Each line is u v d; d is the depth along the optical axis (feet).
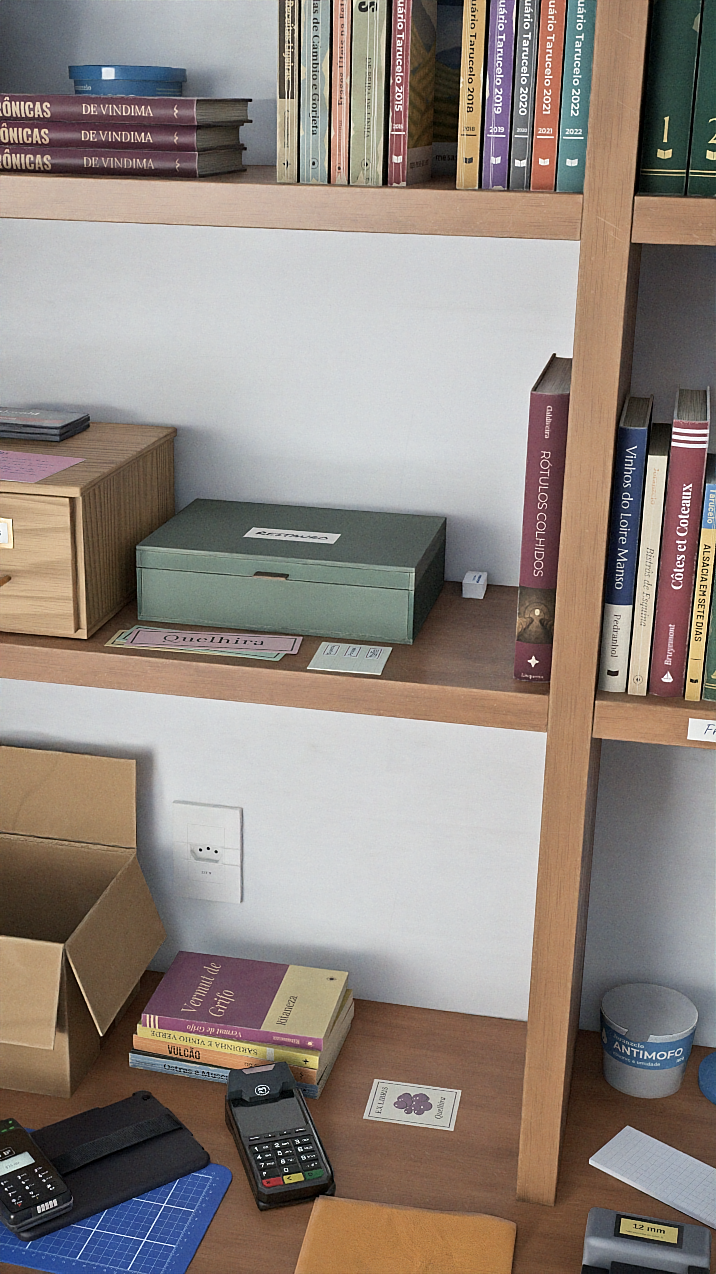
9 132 4.293
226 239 5.170
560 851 4.502
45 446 5.012
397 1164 5.088
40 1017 5.188
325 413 5.292
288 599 4.786
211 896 5.980
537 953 4.627
